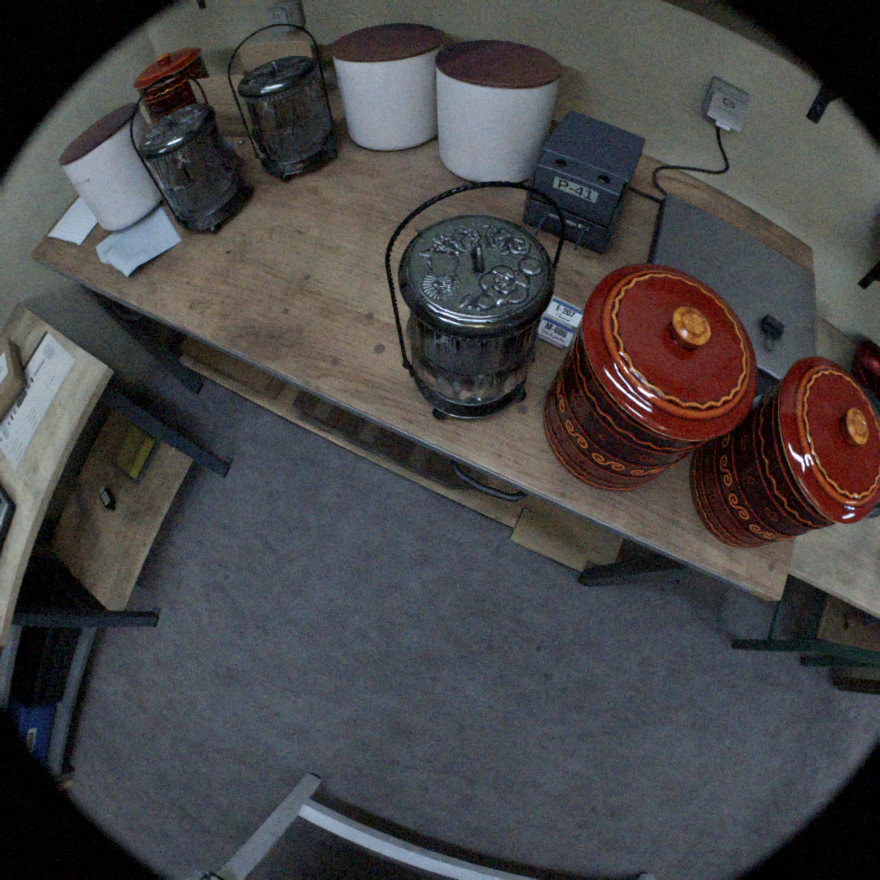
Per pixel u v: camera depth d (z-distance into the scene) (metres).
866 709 1.107
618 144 0.543
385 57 0.497
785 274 0.571
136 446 1.269
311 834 1.068
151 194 0.633
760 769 1.093
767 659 1.234
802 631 1.254
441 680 1.257
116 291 0.619
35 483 0.666
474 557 1.372
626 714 1.208
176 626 1.284
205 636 1.279
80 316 1.097
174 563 1.351
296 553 1.372
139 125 0.523
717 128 0.528
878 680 0.926
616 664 1.262
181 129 0.461
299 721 1.205
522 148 0.584
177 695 1.207
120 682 1.202
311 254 0.622
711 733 1.164
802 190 0.570
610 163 0.526
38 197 0.725
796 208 0.613
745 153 0.585
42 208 0.759
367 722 1.212
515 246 0.370
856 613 0.853
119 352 1.343
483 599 1.333
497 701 1.235
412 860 0.879
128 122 0.492
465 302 0.352
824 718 1.127
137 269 0.632
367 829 0.936
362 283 0.604
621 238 0.634
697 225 0.591
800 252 0.652
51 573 1.181
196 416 1.512
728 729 1.163
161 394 1.541
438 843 1.072
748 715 1.173
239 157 0.713
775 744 1.121
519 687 1.248
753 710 1.177
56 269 0.660
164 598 1.312
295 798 0.943
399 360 0.566
